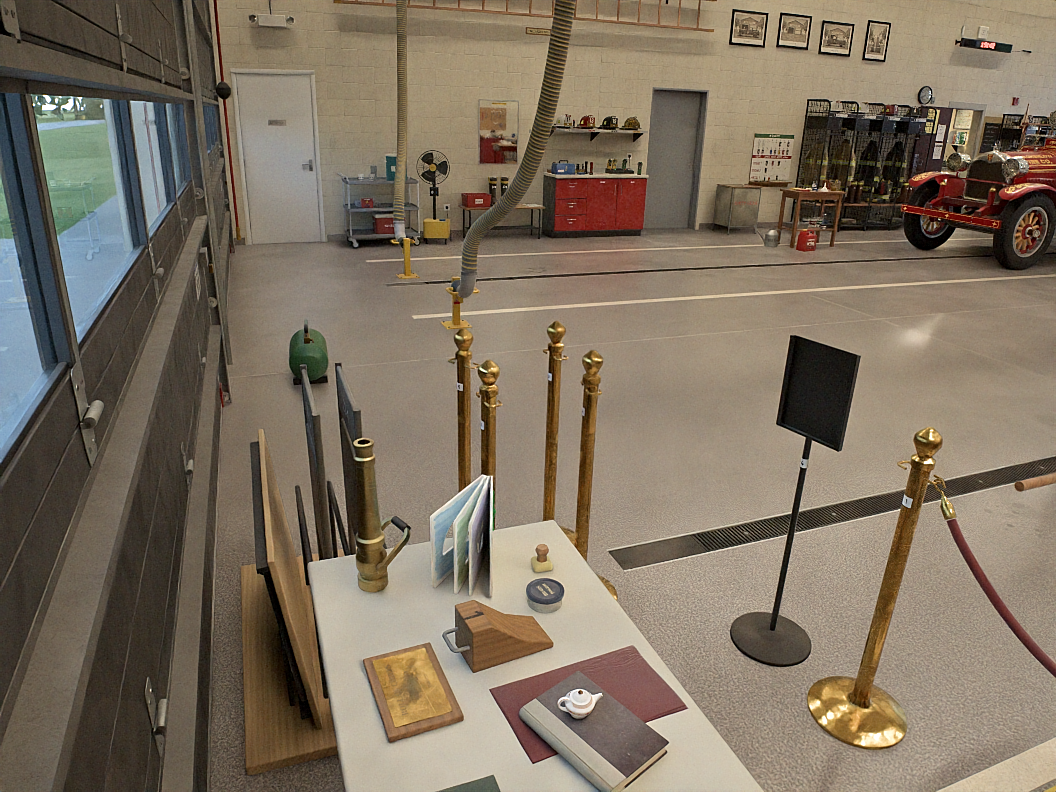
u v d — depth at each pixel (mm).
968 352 5838
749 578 2864
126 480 1123
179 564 1900
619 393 4736
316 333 4908
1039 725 2156
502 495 3439
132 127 1875
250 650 2349
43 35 1062
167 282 2312
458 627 1354
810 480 3661
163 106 2743
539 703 1219
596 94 10384
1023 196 9066
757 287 7851
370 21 9000
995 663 2418
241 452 3779
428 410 4381
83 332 1202
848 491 3561
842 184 12007
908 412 4565
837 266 9179
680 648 2474
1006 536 3191
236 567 2833
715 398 4700
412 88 9469
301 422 4162
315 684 2185
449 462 3744
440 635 1415
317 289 7202
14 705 685
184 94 3059
